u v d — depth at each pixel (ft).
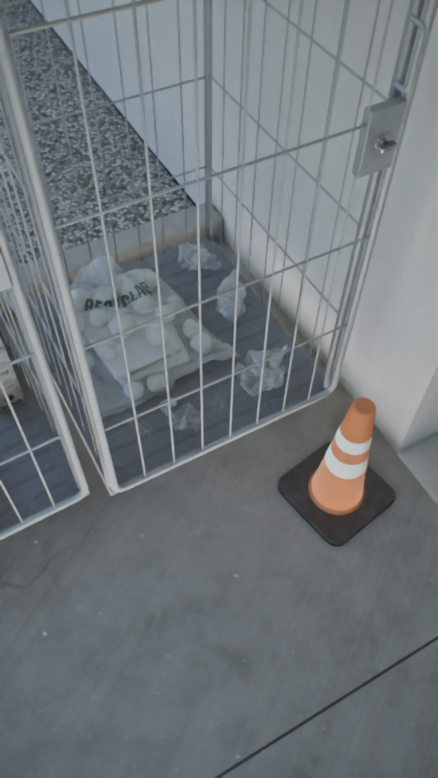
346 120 5.372
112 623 5.716
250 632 5.689
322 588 5.924
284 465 6.655
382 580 5.975
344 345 5.796
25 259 8.431
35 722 5.255
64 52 11.451
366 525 6.254
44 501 5.705
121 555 6.076
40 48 11.518
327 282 6.672
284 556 6.094
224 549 6.125
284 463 6.669
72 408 6.276
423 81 4.465
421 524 6.301
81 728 5.235
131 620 5.733
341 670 5.518
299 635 5.680
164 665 5.521
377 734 5.241
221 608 5.806
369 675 5.499
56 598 5.835
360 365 6.735
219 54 6.814
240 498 6.433
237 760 5.120
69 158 9.685
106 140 9.960
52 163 9.609
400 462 6.696
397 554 6.122
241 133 7.060
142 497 6.424
